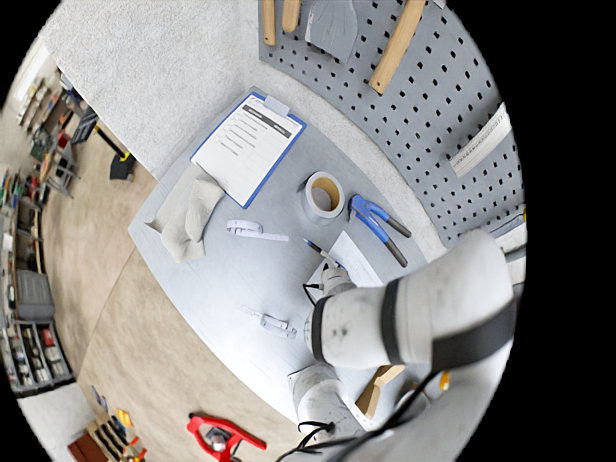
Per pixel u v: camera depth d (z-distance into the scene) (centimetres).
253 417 105.8
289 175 43.6
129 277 130.0
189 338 120.1
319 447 9.3
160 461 89.0
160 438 98.0
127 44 16.0
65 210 150.7
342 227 40.7
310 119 46.1
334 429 16.4
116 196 146.1
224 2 22.9
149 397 108.4
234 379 113.3
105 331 120.1
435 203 24.7
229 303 38.4
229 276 39.6
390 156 30.5
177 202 42.3
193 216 37.5
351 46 17.3
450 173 17.0
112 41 12.7
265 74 43.8
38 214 160.6
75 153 171.9
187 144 51.8
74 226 143.9
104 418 88.0
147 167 42.9
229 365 35.7
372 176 41.7
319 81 31.9
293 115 47.1
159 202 43.7
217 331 37.3
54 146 104.0
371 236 40.0
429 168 22.0
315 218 38.7
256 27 30.4
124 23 11.8
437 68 7.8
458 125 10.0
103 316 123.1
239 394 110.6
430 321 6.6
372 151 36.1
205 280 39.5
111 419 96.9
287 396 33.6
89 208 146.5
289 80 39.9
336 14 13.9
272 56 34.7
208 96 45.0
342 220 41.0
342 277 29.8
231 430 96.4
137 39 16.9
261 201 42.5
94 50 10.7
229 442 93.5
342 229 40.6
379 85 18.3
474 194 12.0
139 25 14.7
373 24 12.3
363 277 38.1
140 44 18.3
